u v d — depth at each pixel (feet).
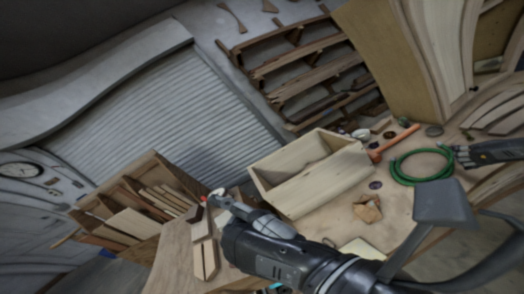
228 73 7.009
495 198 2.374
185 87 6.686
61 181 6.367
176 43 5.294
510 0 2.080
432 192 0.233
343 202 2.146
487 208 2.586
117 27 4.964
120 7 4.356
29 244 6.963
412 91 2.338
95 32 4.698
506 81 2.340
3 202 6.131
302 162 3.077
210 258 1.587
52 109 4.788
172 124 6.996
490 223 2.427
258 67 6.526
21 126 4.749
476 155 1.229
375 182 2.156
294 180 2.039
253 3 6.126
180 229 2.446
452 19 1.681
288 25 6.304
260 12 6.357
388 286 0.262
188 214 2.418
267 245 0.445
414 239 0.242
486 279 0.197
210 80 6.832
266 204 3.429
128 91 6.149
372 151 2.558
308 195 2.168
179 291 1.357
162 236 2.454
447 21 1.672
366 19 1.892
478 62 2.467
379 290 0.257
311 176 2.081
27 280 7.346
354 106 8.942
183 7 5.540
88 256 7.908
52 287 7.462
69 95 4.800
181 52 6.203
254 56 7.018
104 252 6.665
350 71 8.268
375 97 9.106
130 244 4.404
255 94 7.564
